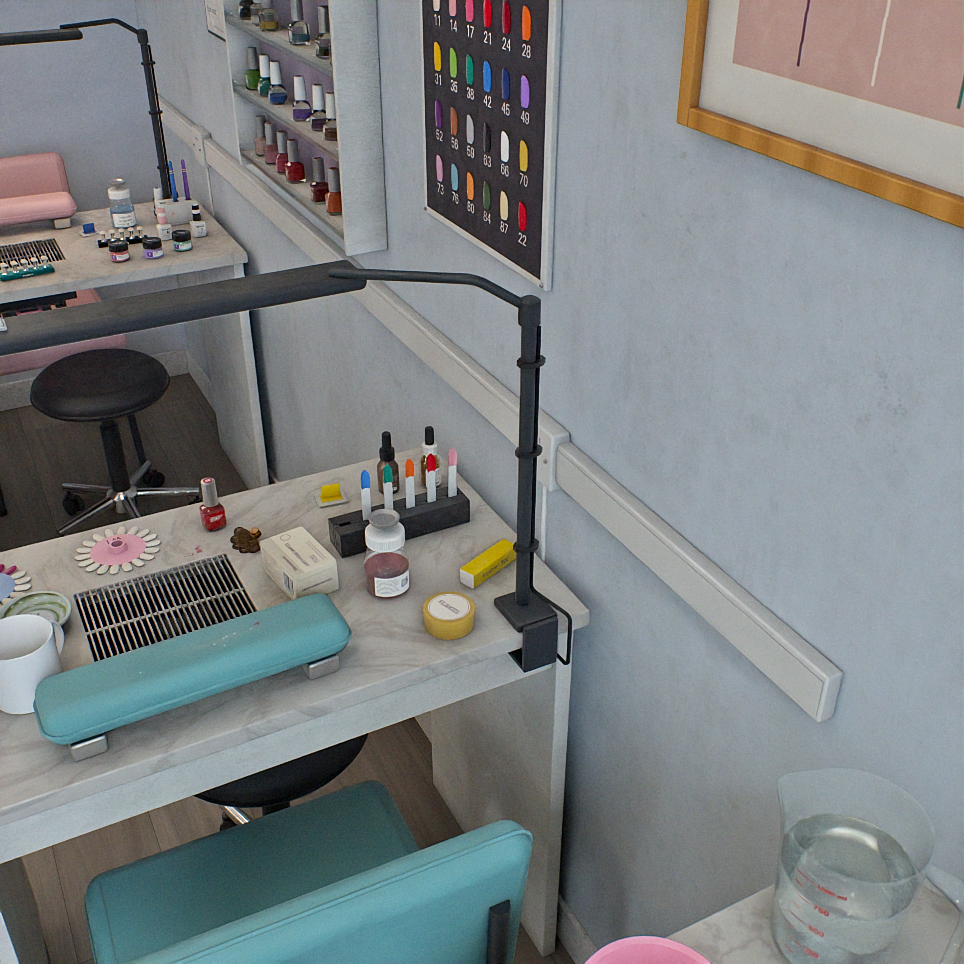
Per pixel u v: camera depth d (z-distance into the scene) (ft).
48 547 5.160
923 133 2.658
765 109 3.124
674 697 4.459
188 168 10.100
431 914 3.341
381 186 5.898
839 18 2.804
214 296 3.768
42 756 4.024
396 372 6.459
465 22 4.580
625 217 3.944
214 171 9.242
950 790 3.167
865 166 2.819
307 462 8.810
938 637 3.064
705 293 3.633
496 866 3.361
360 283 3.959
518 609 4.701
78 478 10.465
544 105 4.177
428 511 5.191
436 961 3.545
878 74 2.736
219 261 8.514
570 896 5.997
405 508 5.210
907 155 2.716
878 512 3.156
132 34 10.537
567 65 4.043
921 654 3.139
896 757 3.341
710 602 3.918
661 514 4.211
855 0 2.745
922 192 2.656
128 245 8.717
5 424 11.379
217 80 8.457
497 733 5.886
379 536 4.685
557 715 5.154
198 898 4.626
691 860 4.664
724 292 3.542
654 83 3.606
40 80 10.357
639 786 4.933
